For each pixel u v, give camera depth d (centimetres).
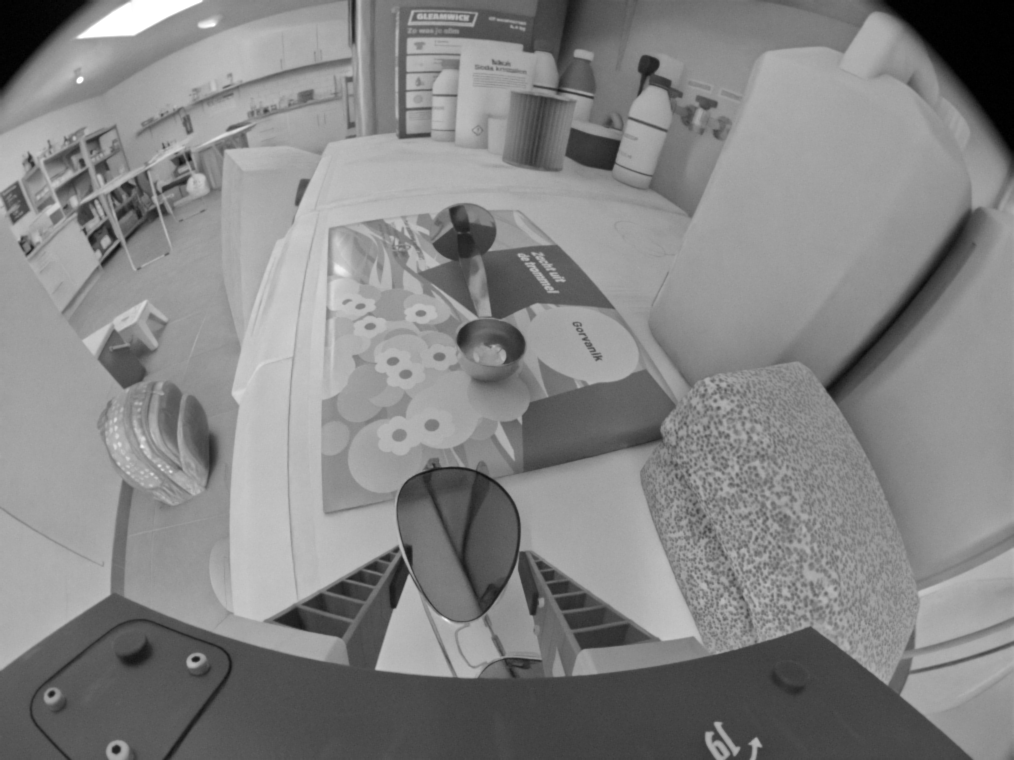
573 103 31.9
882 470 9.1
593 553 14.4
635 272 26.6
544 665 8.2
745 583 9.3
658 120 32.0
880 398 8.7
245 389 19.7
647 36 28.4
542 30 40.0
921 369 6.1
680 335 18.7
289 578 12.7
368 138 54.7
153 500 93.0
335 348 18.3
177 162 234.4
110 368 92.9
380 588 8.6
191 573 84.1
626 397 18.3
